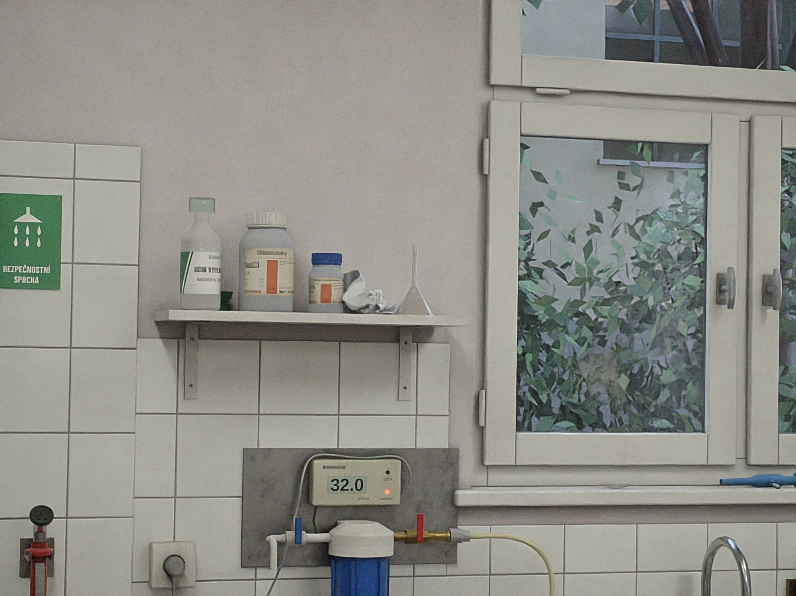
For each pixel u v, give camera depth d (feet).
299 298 11.096
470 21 11.449
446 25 11.403
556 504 11.421
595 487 11.734
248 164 11.025
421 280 11.320
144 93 10.855
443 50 11.394
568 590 11.523
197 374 10.862
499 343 11.614
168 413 10.834
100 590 10.691
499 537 11.125
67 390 10.662
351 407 11.147
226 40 11.003
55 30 10.715
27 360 10.601
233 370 10.944
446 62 11.398
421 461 11.246
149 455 10.790
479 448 11.628
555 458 11.705
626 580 11.638
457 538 11.016
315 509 10.942
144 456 10.781
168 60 10.901
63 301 10.668
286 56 11.107
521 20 11.708
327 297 10.754
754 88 12.165
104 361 10.727
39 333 10.624
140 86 10.849
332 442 11.109
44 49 10.694
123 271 10.770
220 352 10.924
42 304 10.633
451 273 11.376
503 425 11.609
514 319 11.647
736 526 11.864
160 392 10.817
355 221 11.207
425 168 11.343
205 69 10.963
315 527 10.842
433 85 11.370
